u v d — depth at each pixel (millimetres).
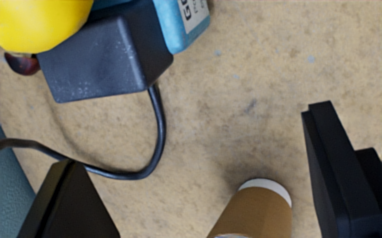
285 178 310
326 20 228
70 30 160
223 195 341
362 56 233
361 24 221
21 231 83
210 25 255
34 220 84
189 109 300
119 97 314
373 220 60
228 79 275
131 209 389
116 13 175
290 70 256
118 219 405
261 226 264
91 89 201
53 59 197
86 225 99
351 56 236
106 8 200
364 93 248
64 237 88
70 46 189
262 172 313
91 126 341
